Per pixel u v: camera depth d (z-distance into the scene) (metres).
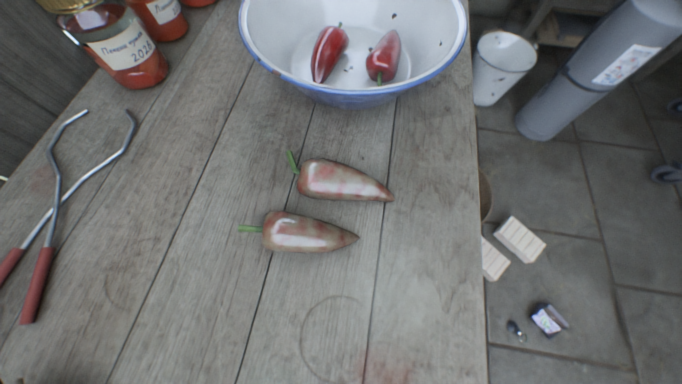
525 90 1.430
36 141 0.403
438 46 0.364
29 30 0.374
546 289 0.989
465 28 0.322
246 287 0.273
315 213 0.310
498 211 1.122
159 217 0.304
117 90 0.387
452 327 0.260
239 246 0.292
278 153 0.344
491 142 1.277
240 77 0.402
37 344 0.248
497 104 1.383
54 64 0.410
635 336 0.926
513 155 1.247
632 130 1.323
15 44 0.361
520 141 1.283
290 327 0.258
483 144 1.271
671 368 0.883
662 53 1.322
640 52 0.830
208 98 0.383
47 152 0.331
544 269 1.021
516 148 1.264
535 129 1.235
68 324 0.256
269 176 0.330
